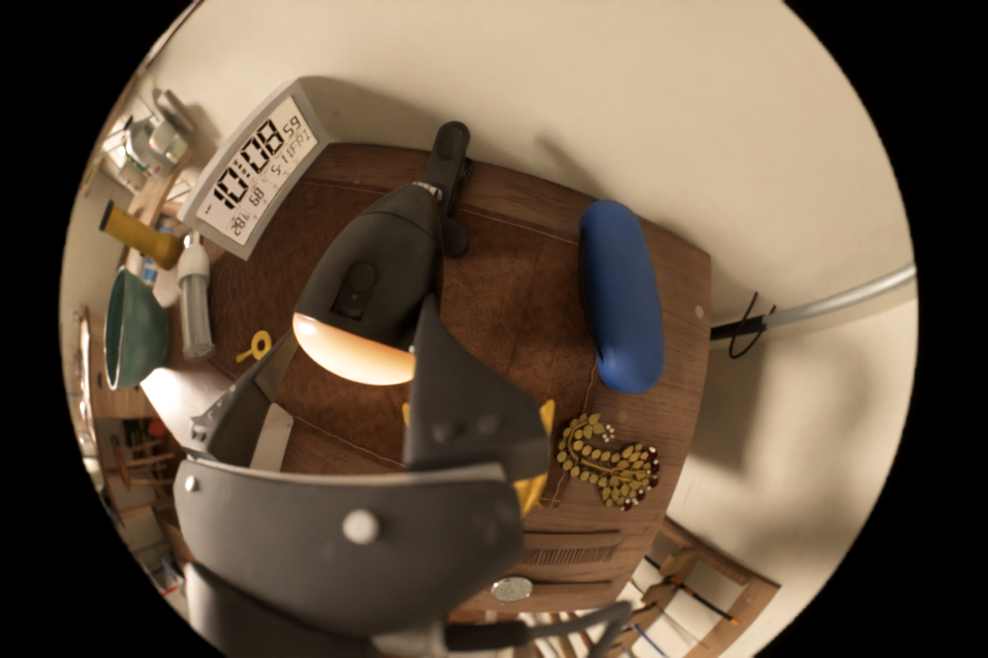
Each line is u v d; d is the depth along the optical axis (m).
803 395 0.237
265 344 0.187
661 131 0.142
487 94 0.164
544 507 0.186
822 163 0.055
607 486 0.192
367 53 0.127
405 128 0.218
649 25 0.067
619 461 0.192
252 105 0.164
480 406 0.059
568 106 0.156
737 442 0.380
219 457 0.051
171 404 0.164
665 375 0.213
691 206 0.200
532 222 0.226
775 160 0.095
